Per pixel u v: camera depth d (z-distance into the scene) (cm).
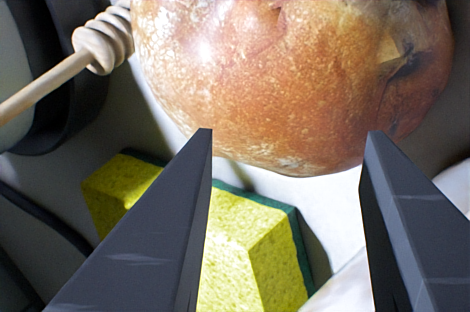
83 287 9.4
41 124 45.5
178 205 10.5
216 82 28.6
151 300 9.3
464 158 32.3
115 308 9.2
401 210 10.4
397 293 10.6
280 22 27.4
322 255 41.6
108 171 45.4
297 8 27.2
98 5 41.3
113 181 44.8
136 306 9.3
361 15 27.0
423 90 29.1
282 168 31.1
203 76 28.7
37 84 37.5
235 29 27.9
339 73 27.5
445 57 29.1
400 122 29.6
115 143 47.6
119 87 44.4
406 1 27.6
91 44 38.6
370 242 11.8
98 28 38.8
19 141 46.1
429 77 28.9
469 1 29.1
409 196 10.6
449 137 32.8
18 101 36.9
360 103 28.2
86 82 42.8
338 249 40.6
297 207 40.8
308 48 27.2
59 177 53.7
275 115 28.4
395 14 27.3
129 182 44.5
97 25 38.8
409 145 34.3
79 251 57.7
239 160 31.2
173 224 10.2
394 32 27.3
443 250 10.0
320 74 27.5
